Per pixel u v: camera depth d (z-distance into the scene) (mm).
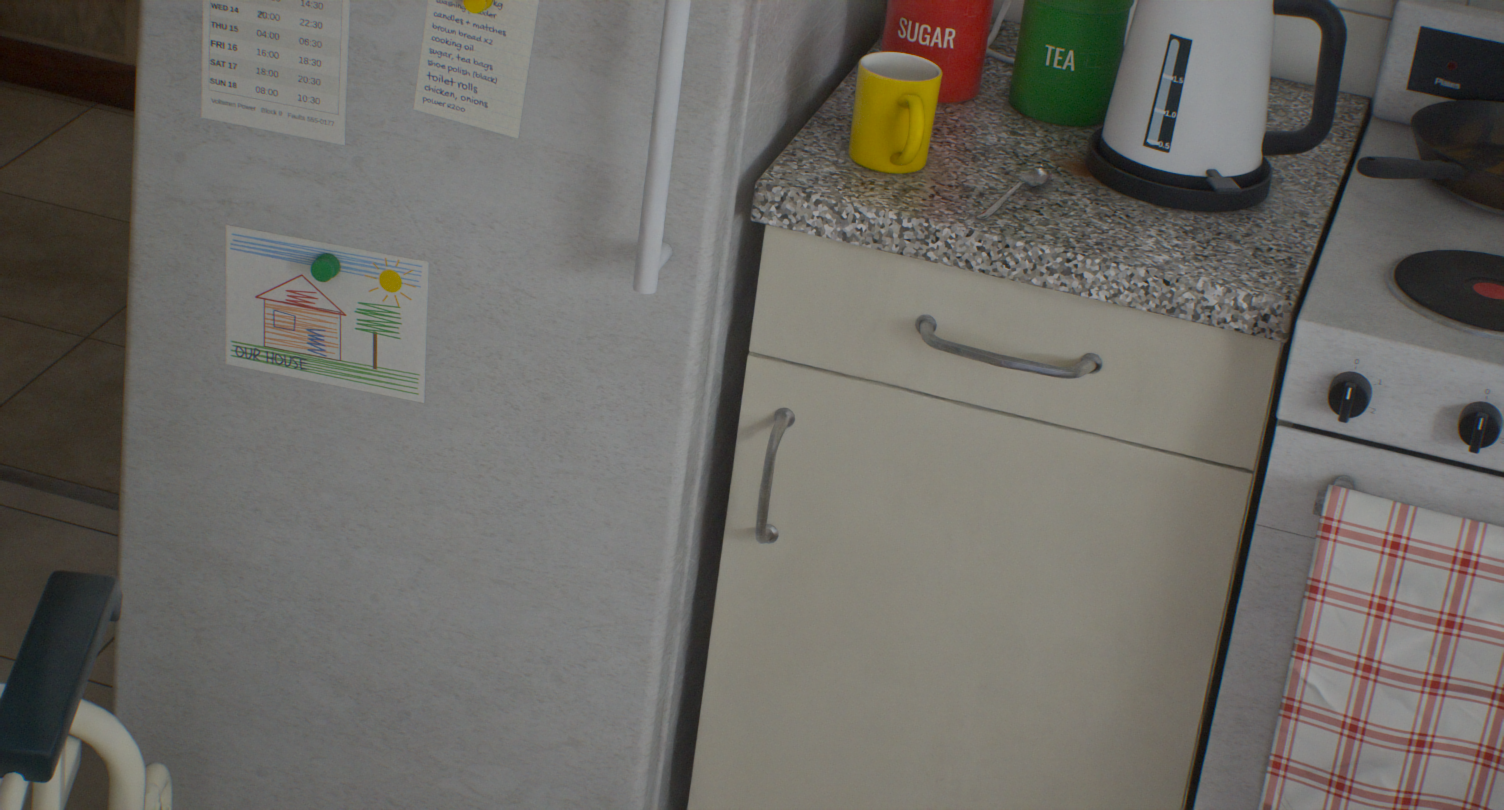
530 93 2949
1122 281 2912
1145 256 2931
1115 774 3147
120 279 4773
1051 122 3210
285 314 3118
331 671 3270
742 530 3161
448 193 3014
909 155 2996
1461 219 3106
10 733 2347
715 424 3146
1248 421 2960
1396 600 2830
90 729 2715
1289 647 2957
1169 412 2980
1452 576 2806
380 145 3015
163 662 3328
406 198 3029
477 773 3267
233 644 3292
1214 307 2896
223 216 3096
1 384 4421
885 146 3022
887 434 3074
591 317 3022
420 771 3287
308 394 3147
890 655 3168
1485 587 2802
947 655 3150
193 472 3223
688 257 2968
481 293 3046
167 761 3377
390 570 3200
